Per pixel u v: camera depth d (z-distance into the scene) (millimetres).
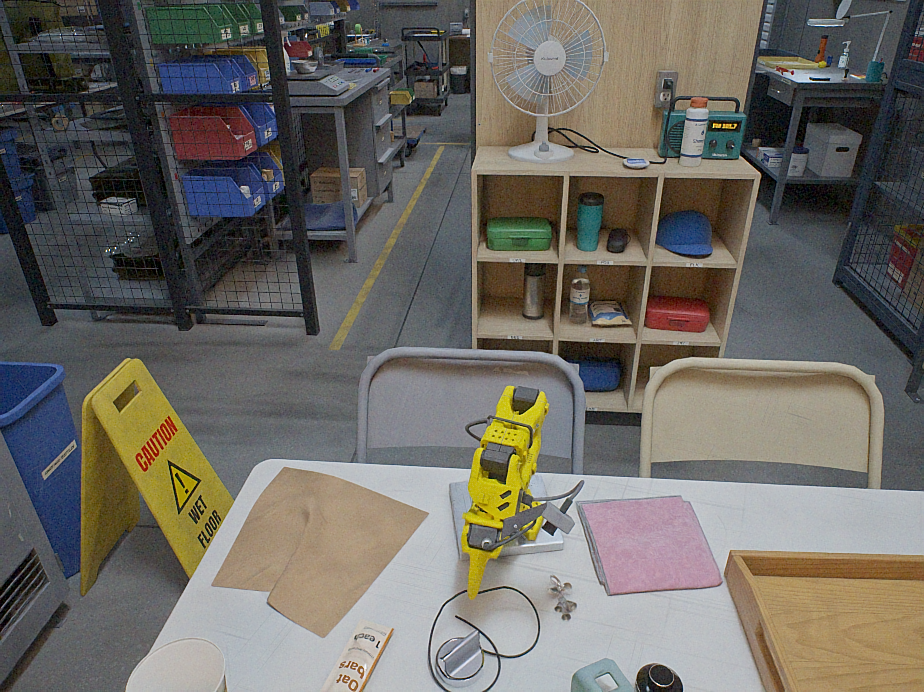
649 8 1992
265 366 2793
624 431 2376
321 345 2948
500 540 743
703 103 1889
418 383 1339
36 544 1555
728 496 1002
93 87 4929
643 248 2134
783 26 5864
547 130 2194
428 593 849
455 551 911
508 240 2121
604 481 1035
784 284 3487
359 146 4212
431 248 3986
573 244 2193
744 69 2050
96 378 2719
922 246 2929
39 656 1598
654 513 956
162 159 2768
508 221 2173
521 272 2440
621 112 2145
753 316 3164
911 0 2839
